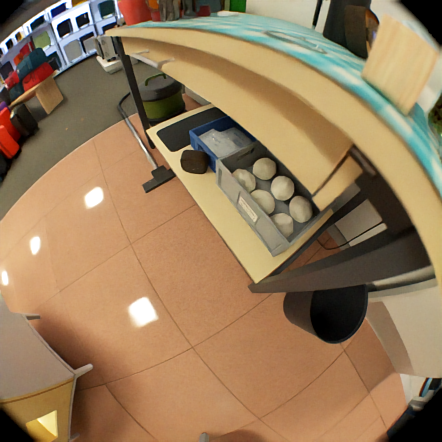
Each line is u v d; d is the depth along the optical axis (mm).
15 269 767
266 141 210
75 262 832
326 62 77
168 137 936
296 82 90
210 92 241
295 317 597
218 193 793
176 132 952
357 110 66
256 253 687
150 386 583
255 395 565
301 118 143
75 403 431
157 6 188
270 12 370
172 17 163
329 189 163
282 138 183
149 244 885
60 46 2168
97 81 1844
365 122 66
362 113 64
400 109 58
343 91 66
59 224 925
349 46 148
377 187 108
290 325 718
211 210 760
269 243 656
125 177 1054
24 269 779
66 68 2703
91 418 397
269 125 188
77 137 1268
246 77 165
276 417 482
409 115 67
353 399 435
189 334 713
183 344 692
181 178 825
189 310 760
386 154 64
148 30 179
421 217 53
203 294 791
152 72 1750
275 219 645
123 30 250
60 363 434
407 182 57
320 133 135
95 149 1178
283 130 174
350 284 177
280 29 143
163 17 164
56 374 344
